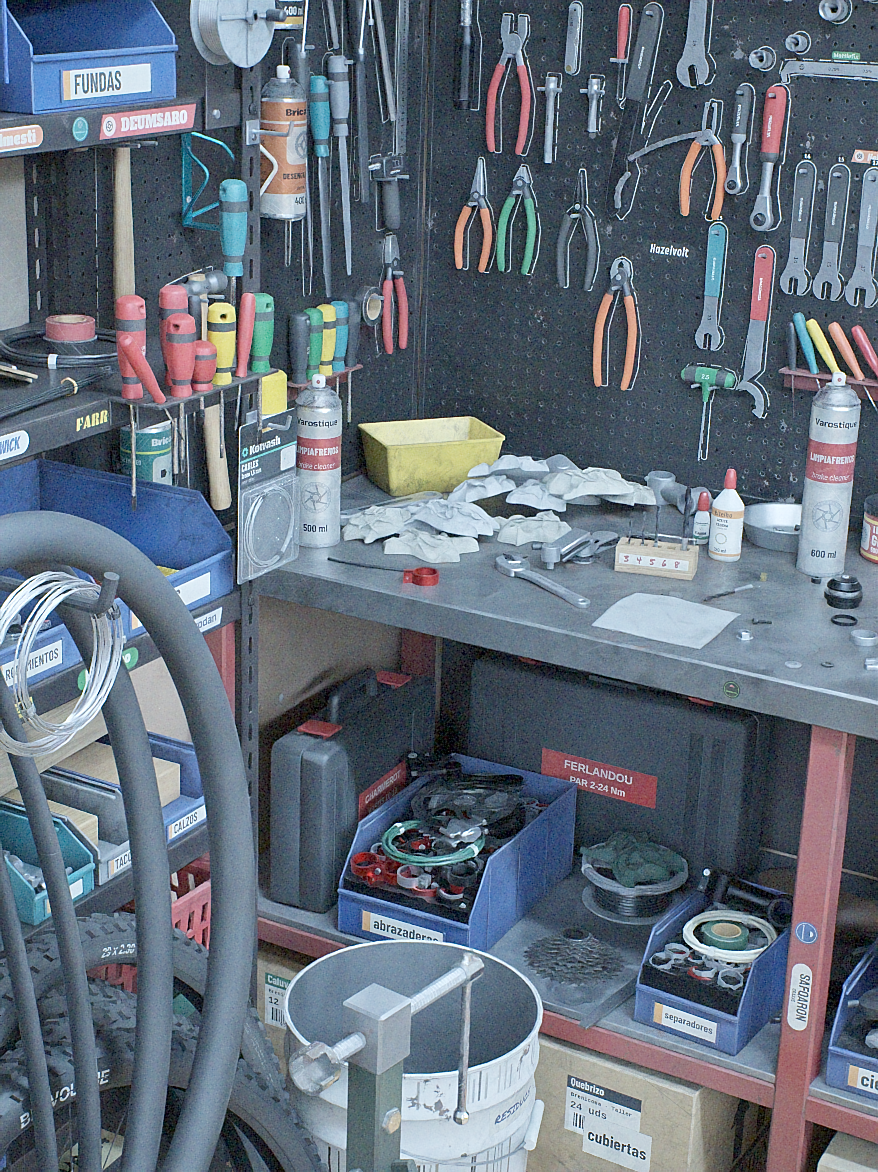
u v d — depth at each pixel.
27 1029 1.821
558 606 2.595
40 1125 1.844
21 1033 1.827
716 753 2.936
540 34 2.982
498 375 3.175
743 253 2.915
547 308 3.099
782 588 2.694
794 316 2.877
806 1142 2.572
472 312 3.168
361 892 2.829
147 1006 1.891
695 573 2.741
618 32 2.906
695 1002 2.605
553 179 3.053
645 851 2.950
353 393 3.085
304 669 3.151
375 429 3.111
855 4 2.737
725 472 3.024
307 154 2.878
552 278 3.081
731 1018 2.570
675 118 2.911
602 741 3.031
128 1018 2.101
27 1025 1.820
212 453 2.722
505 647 2.559
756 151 2.864
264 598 3.010
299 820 2.870
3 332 2.366
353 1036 1.313
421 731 3.105
